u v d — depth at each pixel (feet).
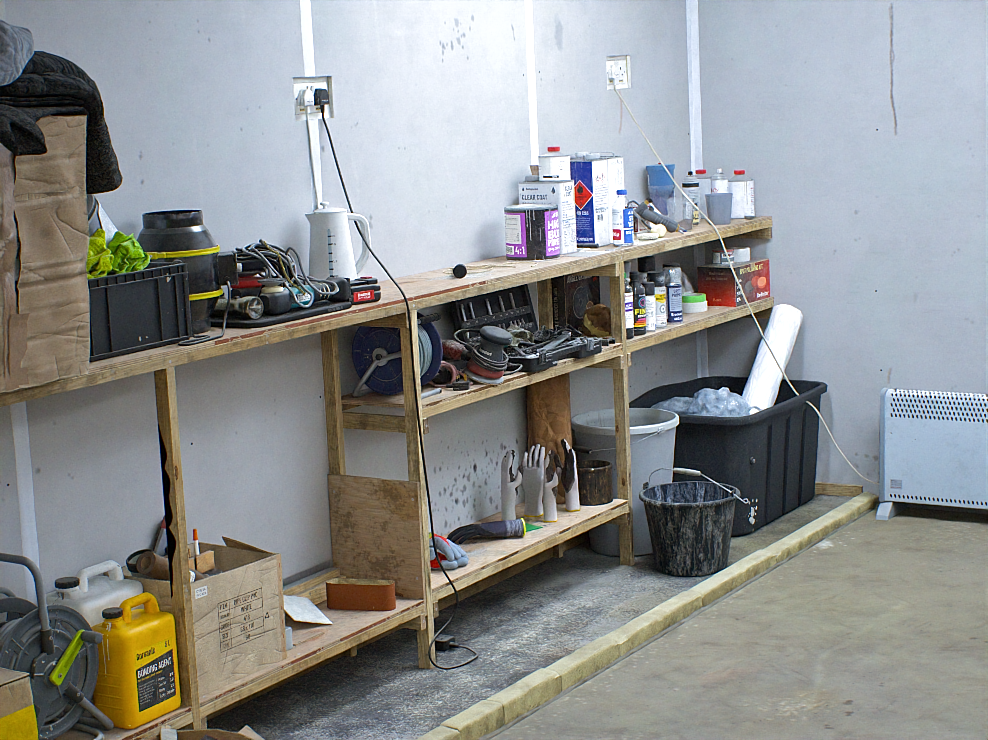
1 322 12.883
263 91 17.011
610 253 20.368
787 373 24.104
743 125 23.879
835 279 23.550
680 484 21.265
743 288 23.344
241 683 15.488
